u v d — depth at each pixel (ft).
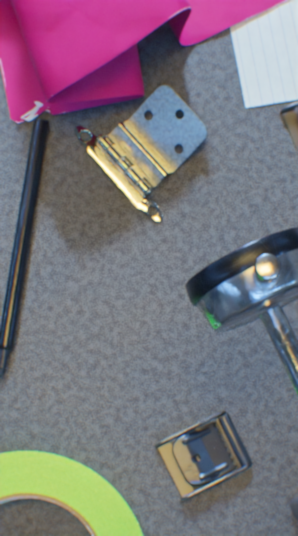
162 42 2.560
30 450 2.417
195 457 2.389
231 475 2.378
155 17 2.343
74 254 2.484
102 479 2.348
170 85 2.544
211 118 2.531
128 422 2.426
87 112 2.535
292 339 1.893
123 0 2.337
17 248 2.458
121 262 2.481
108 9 2.333
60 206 2.501
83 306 2.466
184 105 2.478
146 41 2.561
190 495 2.370
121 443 2.419
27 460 2.354
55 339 2.455
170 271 2.477
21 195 2.486
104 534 2.330
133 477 2.407
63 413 2.429
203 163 2.515
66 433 2.423
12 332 2.432
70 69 2.322
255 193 2.504
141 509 2.396
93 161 2.517
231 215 2.496
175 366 2.444
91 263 2.481
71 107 2.532
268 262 1.774
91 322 2.460
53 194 2.505
